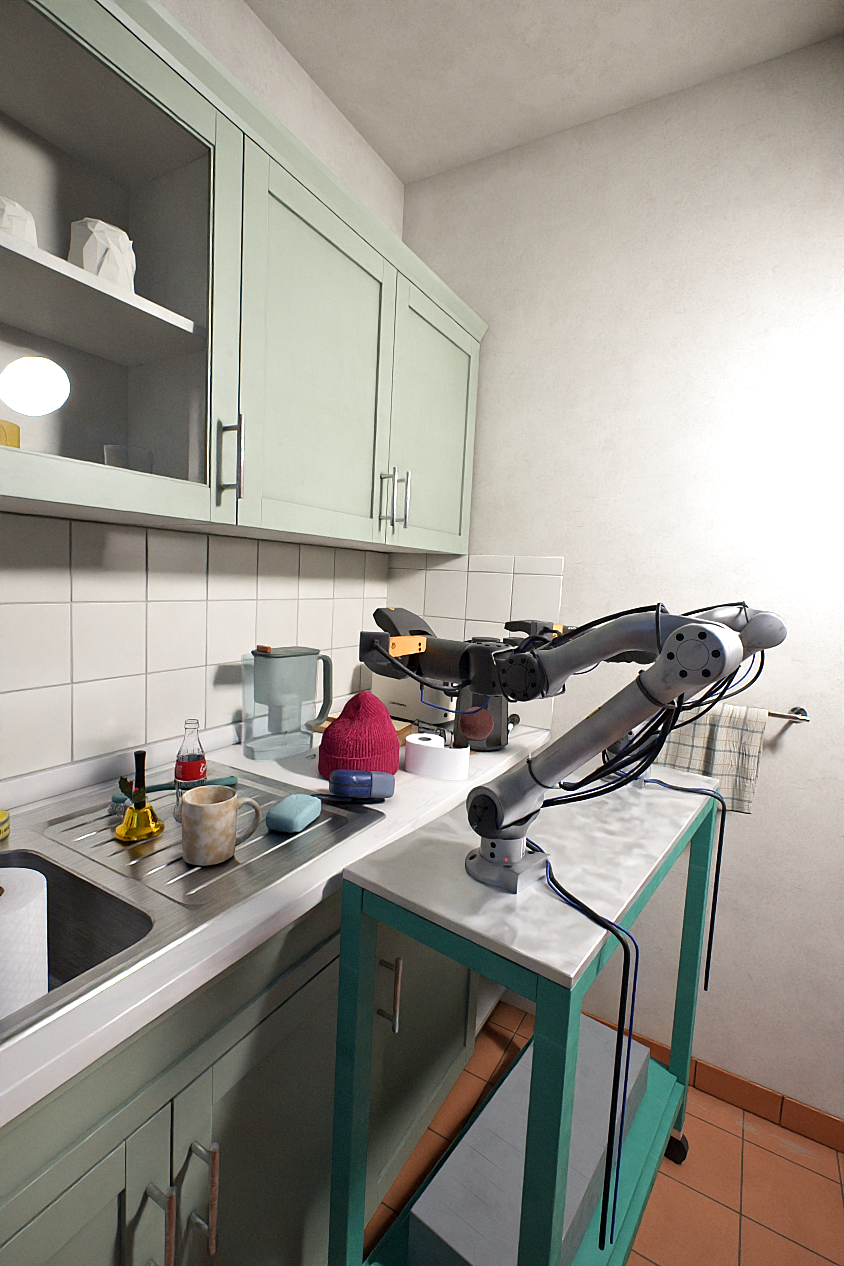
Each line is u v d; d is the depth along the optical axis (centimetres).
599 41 133.4
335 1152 86.2
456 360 164.8
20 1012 55.4
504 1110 112.4
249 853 89.7
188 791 88.1
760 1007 148.3
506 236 170.1
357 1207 86.8
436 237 181.5
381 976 105.0
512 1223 92.7
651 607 69.2
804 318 135.3
